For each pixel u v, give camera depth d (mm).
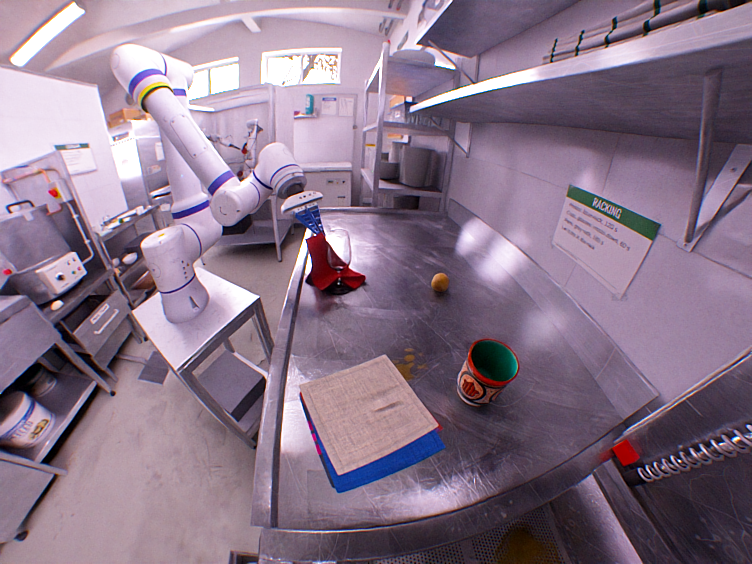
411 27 1345
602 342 365
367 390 381
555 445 268
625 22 97
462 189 1096
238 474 767
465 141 984
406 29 1477
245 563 498
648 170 231
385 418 338
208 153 445
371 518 207
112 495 466
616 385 308
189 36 1550
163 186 2668
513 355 340
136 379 1018
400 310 568
